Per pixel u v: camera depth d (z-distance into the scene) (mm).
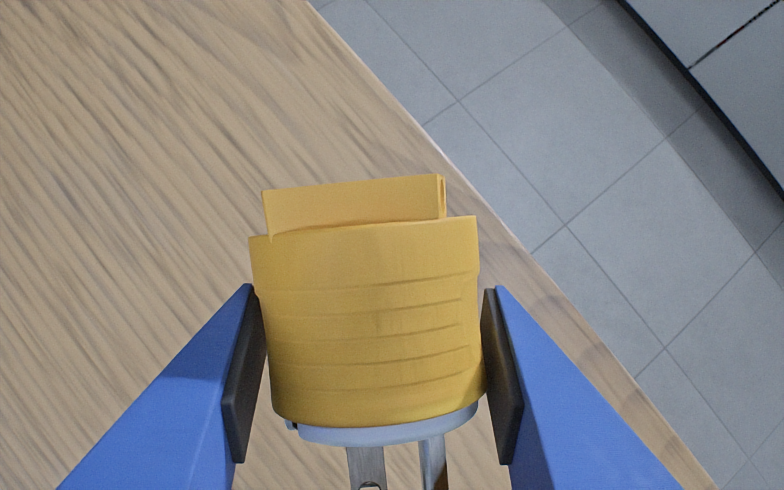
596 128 1316
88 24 259
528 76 1315
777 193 1360
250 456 238
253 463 238
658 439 262
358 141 266
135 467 79
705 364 1259
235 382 98
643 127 1335
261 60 267
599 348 265
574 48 1345
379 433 99
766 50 1069
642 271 1274
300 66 269
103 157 250
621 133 1323
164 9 265
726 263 1307
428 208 99
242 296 117
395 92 1265
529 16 1343
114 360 237
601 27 1367
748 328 1289
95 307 239
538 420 89
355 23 1281
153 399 91
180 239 249
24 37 254
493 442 252
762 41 1064
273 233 101
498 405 105
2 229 239
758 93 1153
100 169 249
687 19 1180
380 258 96
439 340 100
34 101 250
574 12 1363
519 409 95
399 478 244
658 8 1223
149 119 256
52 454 227
